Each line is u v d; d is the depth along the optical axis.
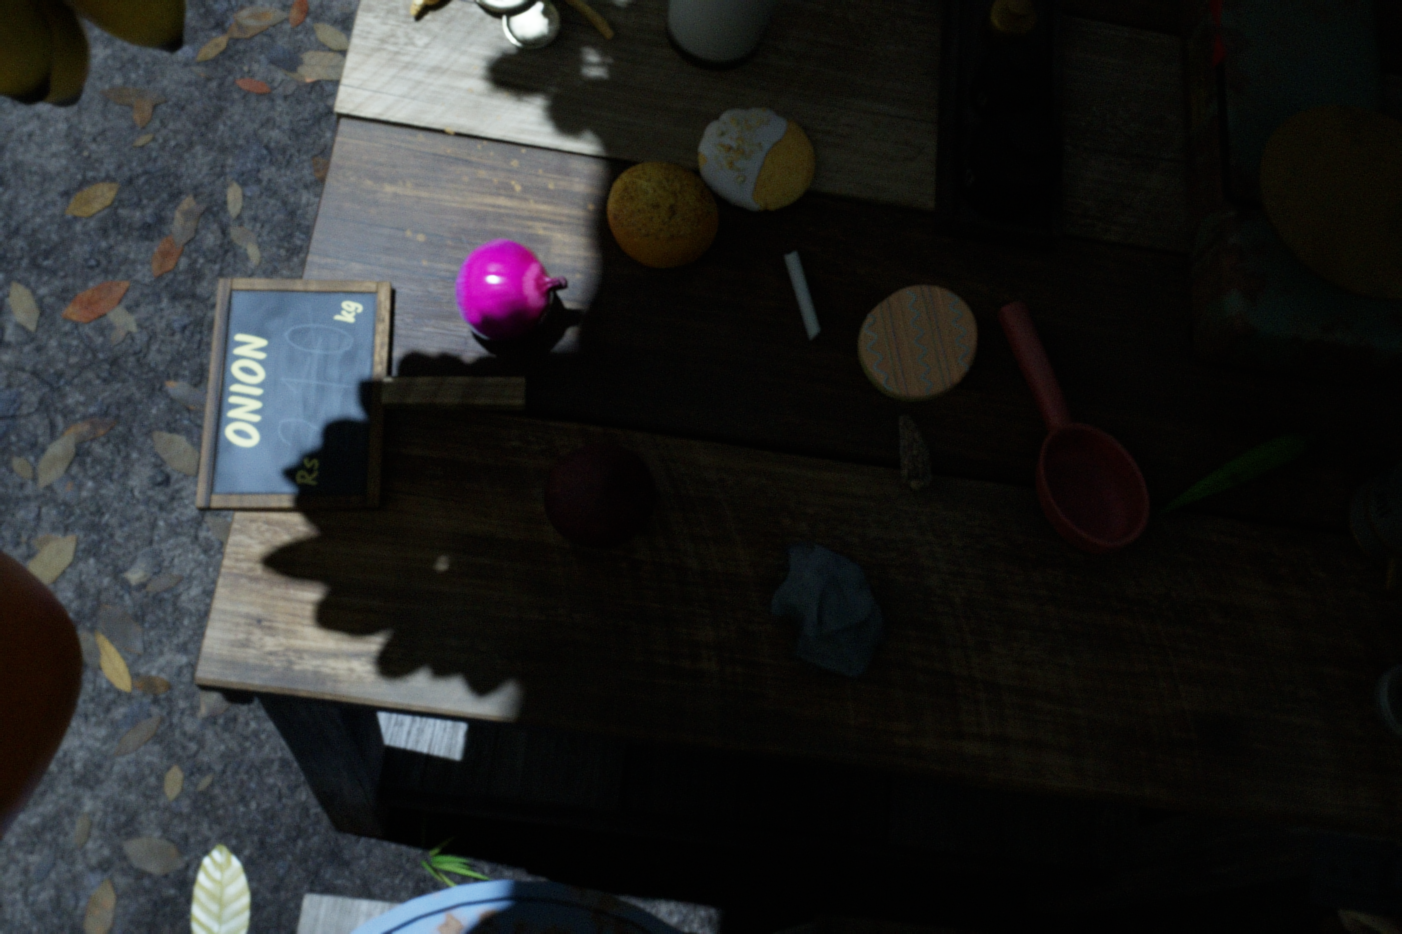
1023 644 0.947
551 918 0.905
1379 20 1.208
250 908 1.559
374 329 0.955
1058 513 0.944
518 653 0.895
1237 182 1.027
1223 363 1.029
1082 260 1.070
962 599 0.953
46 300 1.789
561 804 1.402
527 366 0.970
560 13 1.085
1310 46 1.086
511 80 1.056
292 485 0.907
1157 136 1.126
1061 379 1.029
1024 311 1.021
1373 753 0.955
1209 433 1.030
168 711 1.624
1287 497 1.020
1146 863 1.393
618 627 0.911
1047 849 1.456
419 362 0.960
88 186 1.857
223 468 0.905
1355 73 1.083
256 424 0.919
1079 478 0.995
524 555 0.919
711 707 0.900
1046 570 0.970
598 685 0.895
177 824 1.580
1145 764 0.928
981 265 1.055
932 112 1.102
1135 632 0.963
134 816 1.577
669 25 1.096
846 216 1.054
